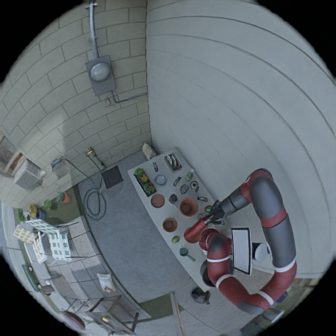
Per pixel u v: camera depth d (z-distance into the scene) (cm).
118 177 186.1
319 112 9.7
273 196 19.7
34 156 75.8
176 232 85.7
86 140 124.1
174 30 35.7
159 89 94.8
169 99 90.1
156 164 111.9
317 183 17.6
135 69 86.5
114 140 156.0
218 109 54.2
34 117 50.2
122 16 25.9
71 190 166.4
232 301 18.0
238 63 28.3
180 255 76.9
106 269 115.8
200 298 85.5
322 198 14.6
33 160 77.1
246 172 56.5
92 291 85.7
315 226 16.3
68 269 95.6
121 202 168.5
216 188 91.8
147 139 198.1
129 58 72.3
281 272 12.4
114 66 72.2
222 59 32.7
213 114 59.1
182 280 118.7
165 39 46.9
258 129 38.9
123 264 124.7
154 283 114.1
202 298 84.7
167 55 58.0
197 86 57.2
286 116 24.0
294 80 12.9
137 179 103.4
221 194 88.6
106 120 121.2
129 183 183.3
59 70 39.5
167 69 67.9
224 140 62.2
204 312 80.1
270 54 14.0
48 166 103.6
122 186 180.0
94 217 152.3
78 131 106.2
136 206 167.9
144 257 134.0
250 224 67.0
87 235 137.1
